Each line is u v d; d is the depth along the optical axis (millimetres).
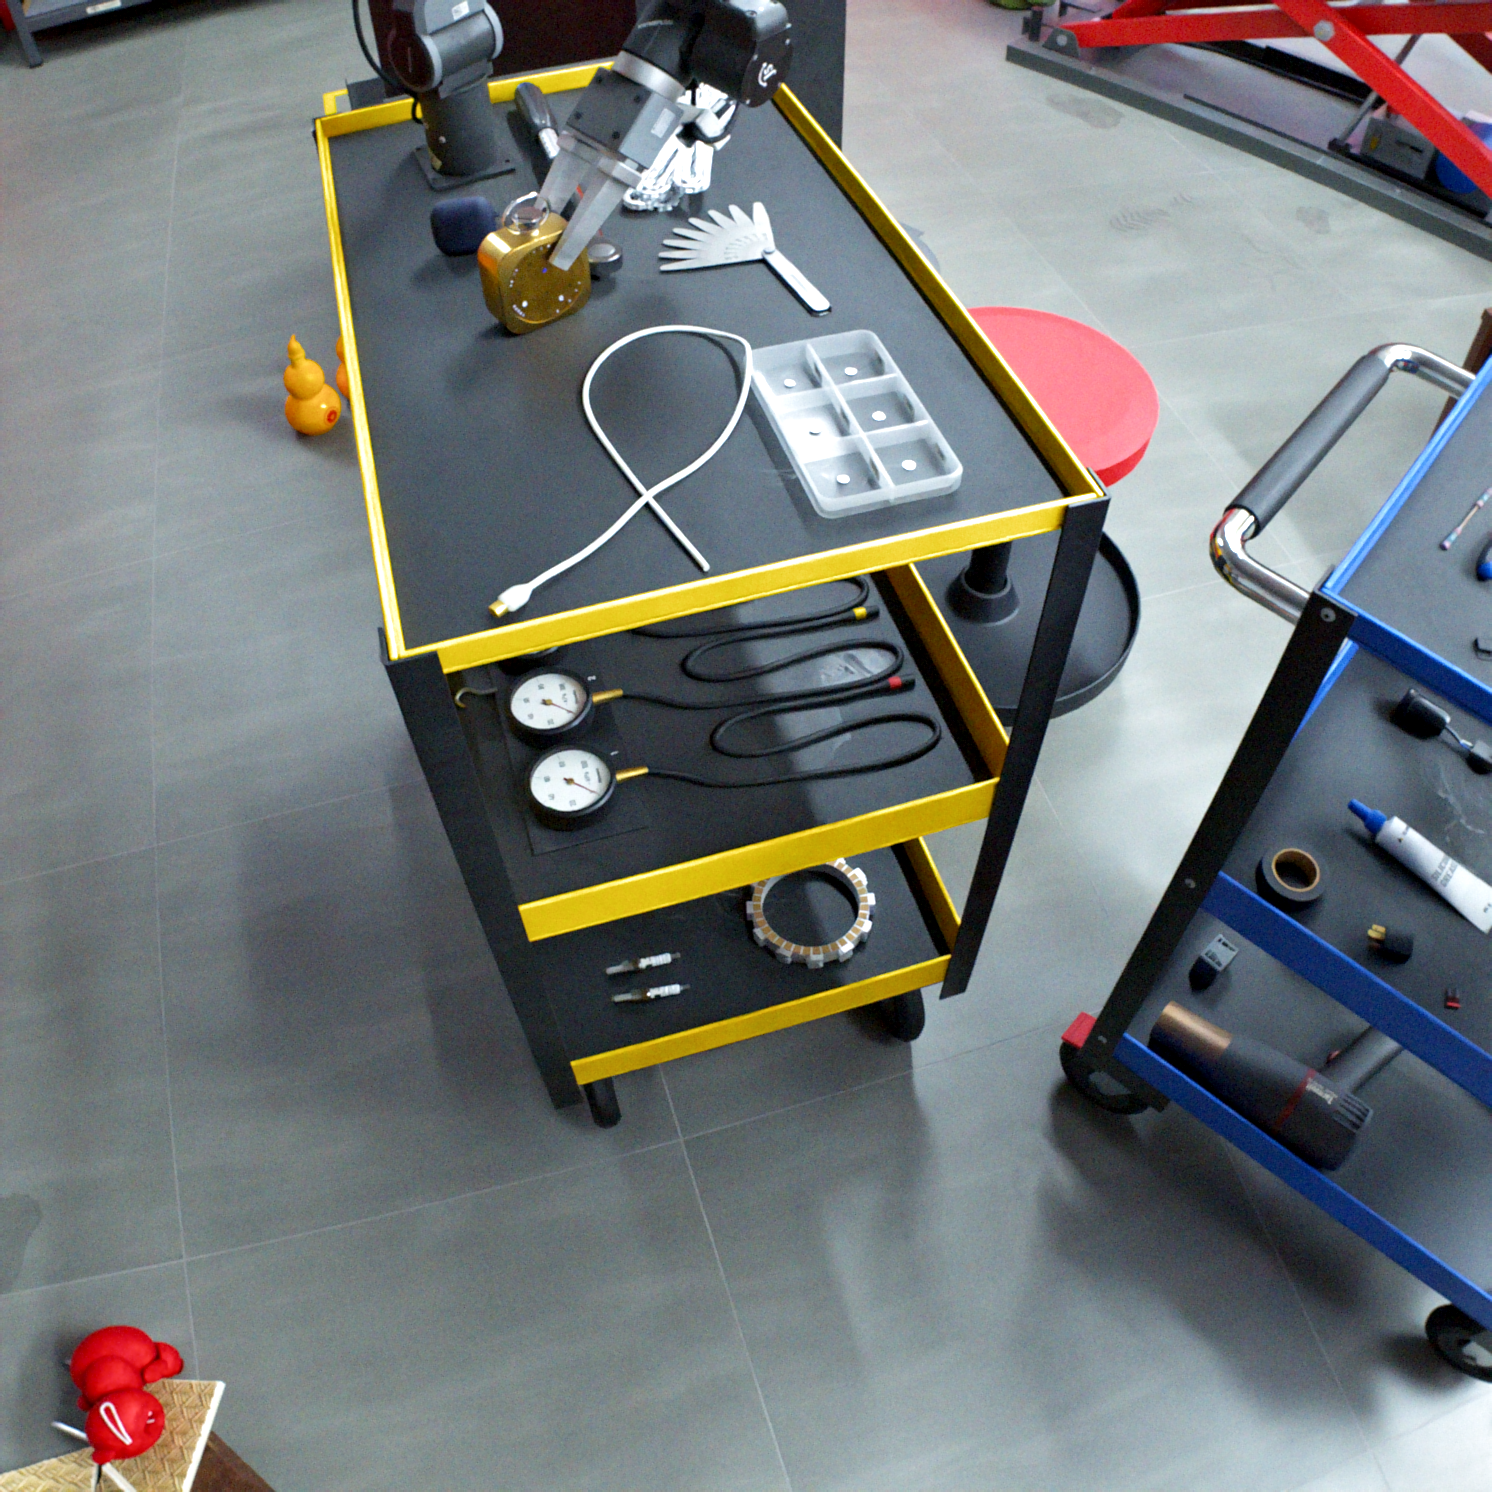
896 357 903
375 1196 1383
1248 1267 1290
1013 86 3019
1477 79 3155
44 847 1689
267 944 1589
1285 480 834
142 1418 1117
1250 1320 1253
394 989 1547
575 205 1007
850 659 1171
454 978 1555
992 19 3306
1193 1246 1310
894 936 1350
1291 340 2321
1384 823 1014
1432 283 2461
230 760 1774
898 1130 1417
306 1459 1198
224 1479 1086
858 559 764
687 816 1072
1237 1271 1288
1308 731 1103
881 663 1167
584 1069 1235
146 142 3051
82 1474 1154
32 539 2089
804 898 1382
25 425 2299
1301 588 773
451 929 1597
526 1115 1442
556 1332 1286
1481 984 938
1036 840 1649
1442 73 3169
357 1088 1466
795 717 1132
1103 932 1561
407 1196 1383
